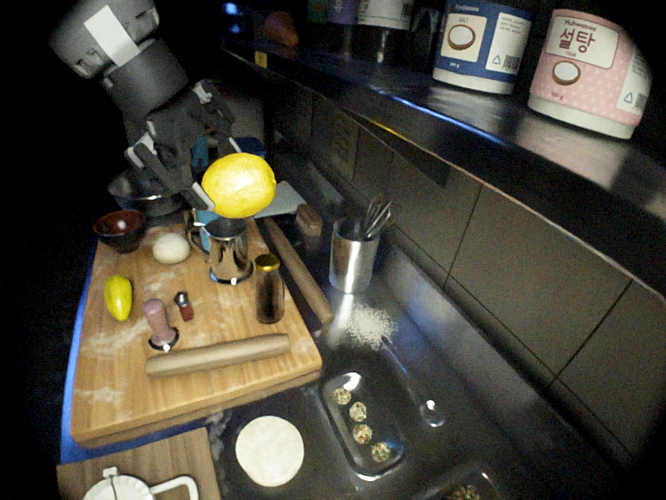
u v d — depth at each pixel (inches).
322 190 40.76
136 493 14.35
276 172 51.29
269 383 21.31
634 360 13.07
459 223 22.13
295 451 17.46
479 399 21.96
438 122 7.13
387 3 15.01
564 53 7.38
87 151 140.48
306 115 43.04
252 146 48.85
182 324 23.68
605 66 6.72
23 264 74.71
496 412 20.63
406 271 27.35
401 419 20.61
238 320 24.60
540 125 7.71
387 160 28.44
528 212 17.21
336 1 18.10
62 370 53.72
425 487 15.09
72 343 22.13
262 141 59.57
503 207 18.66
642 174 5.47
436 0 19.52
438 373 23.78
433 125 7.29
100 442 17.00
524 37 9.94
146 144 11.50
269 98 54.07
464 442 19.60
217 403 20.20
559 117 8.04
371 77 11.31
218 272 27.20
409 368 23.92
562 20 7.20
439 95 9.45
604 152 6.39
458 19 10.12
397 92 8.89
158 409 18.26
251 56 20.90
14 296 65.65
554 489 16.84
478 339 21.18
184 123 12.36
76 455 16.04
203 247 31.62
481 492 15.92
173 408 18.57
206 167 50.44
